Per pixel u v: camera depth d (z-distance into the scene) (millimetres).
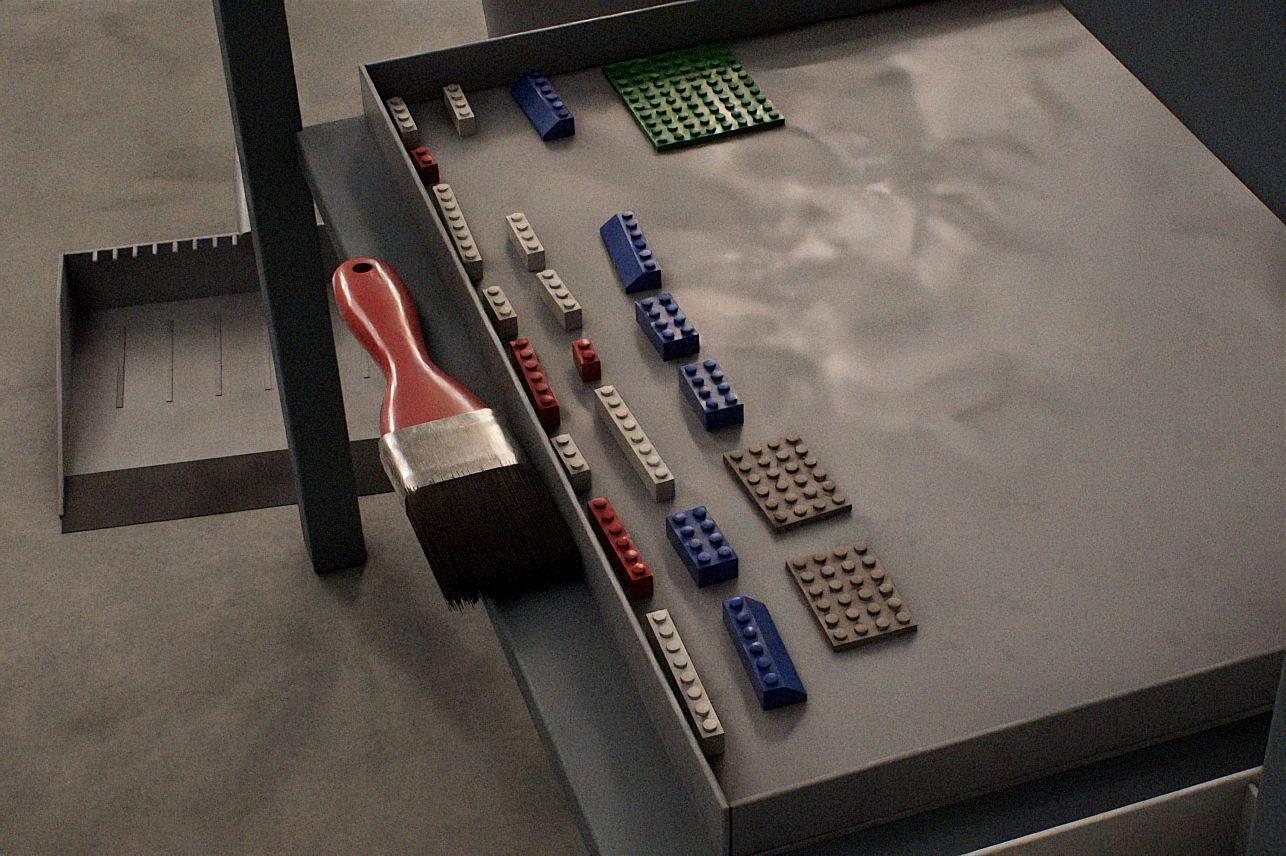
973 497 875
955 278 986
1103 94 1099
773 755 776
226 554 1293
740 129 1081
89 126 1659
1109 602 828
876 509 872
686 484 887
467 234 1006
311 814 1140
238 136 1112
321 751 1173
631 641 797
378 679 1212
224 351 1435
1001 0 1174
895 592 831
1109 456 891
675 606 834
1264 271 982
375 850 1120
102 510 1322
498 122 1099
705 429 912
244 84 1082
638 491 885
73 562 1292
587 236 1021
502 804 1141
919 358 943
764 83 1118
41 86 1706
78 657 1232
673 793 770
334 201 1058
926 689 797
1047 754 761
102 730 1190
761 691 789
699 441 907
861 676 803
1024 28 1151
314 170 1079
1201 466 884
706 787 738
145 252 1455
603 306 979
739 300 979
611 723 796
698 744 747
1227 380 925
